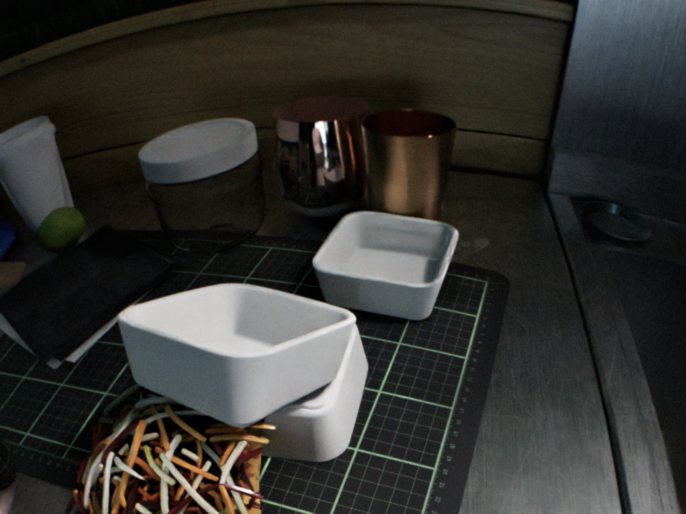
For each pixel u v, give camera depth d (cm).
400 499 28.9
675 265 44.9
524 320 37.1
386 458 30.3
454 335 35.6
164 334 20.0
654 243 46.0
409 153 32.2
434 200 36.9
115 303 37.5
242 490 22.5
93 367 34.9
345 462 30.2
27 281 39.2
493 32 36.7
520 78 40.9
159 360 21.3
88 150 49.7
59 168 42.1
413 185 34.8
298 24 37.4
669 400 62.7
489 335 35.6
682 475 64.4
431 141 31.4
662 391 61.5
